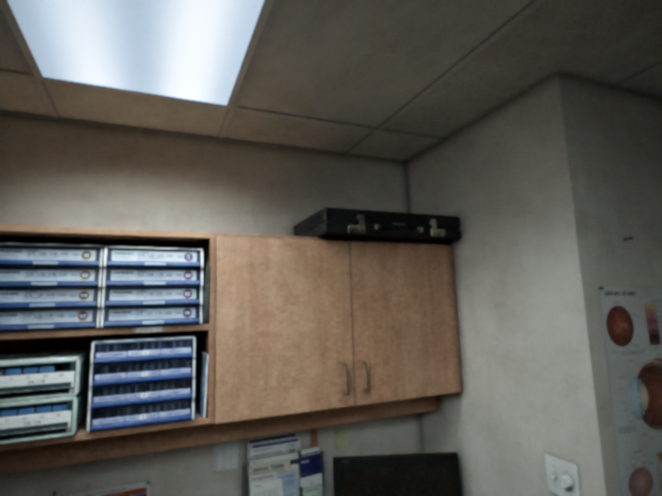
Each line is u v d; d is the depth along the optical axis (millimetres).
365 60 1272
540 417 1394
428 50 1230
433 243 1814
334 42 1180
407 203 2166
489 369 1610
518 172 1510
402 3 1034
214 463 1636
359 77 1366
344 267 1611
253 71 1314
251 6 1014
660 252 1447
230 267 1444
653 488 1263
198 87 1378
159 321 1334
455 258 1812
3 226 1228
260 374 1431
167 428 1317
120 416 1269
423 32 1148
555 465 1331
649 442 1284
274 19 1079
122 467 1518
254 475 1649
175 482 1576
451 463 1703
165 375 1325
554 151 1376
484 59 1284
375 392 1586
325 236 1601
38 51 1166
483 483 1621
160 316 1356
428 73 1354
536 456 1403
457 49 1229
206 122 1664
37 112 1543
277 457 1706
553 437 1347
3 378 1163
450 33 1155
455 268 1810
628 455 1242
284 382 1458
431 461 1701
